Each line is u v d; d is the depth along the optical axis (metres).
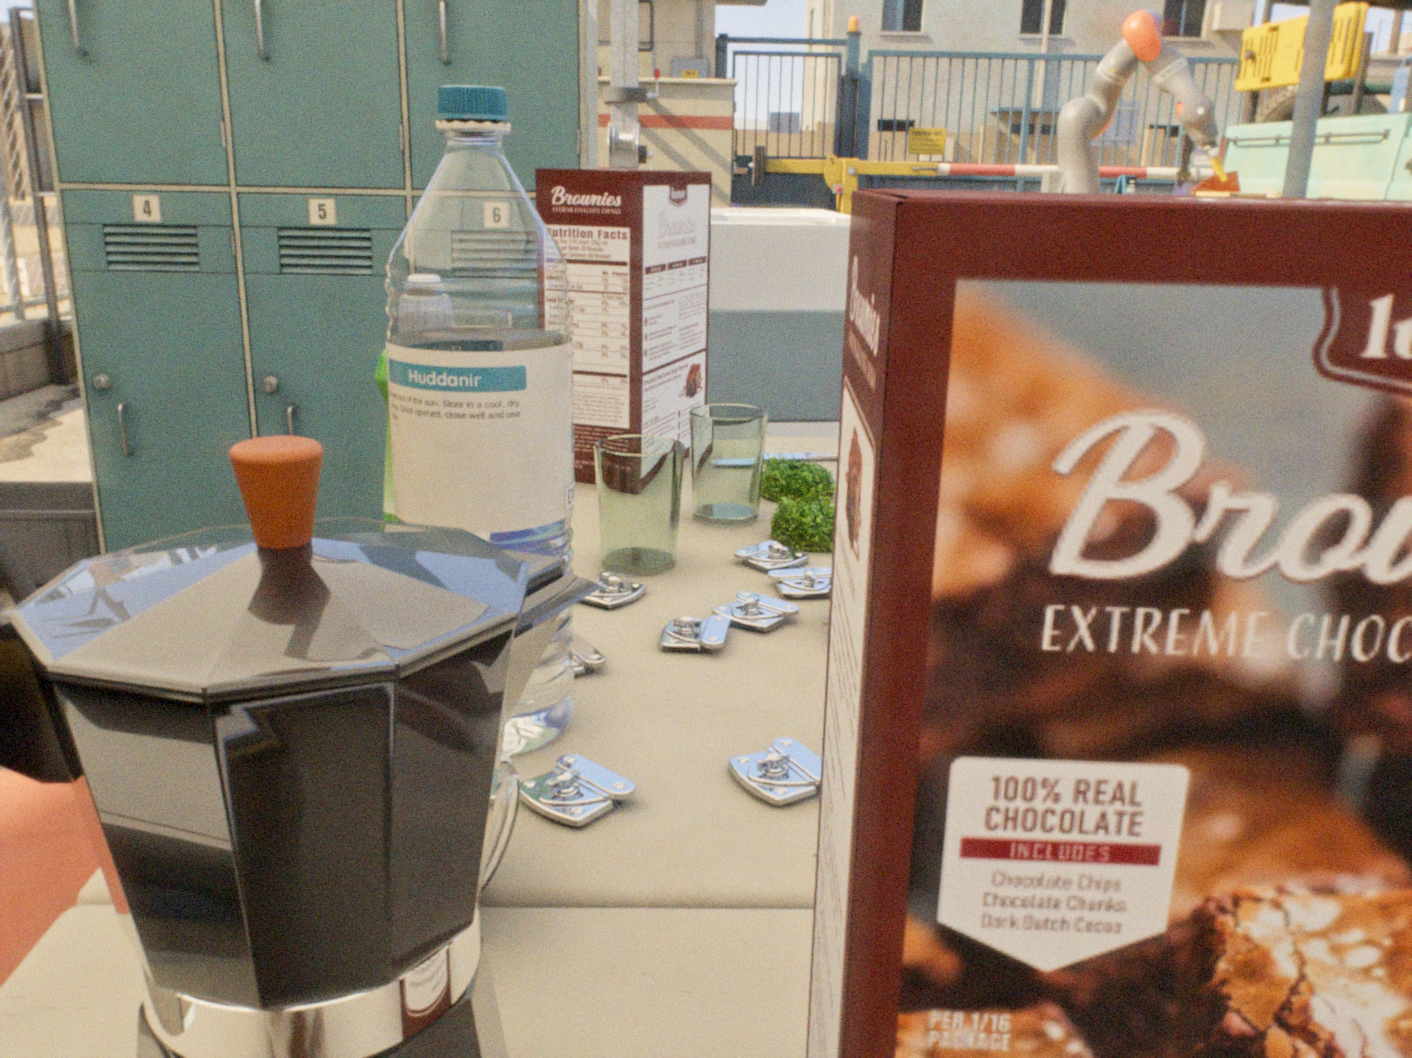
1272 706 0.225
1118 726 0.227
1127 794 0.231
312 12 2.519
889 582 0.221
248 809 0.246
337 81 2.558
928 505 0.217
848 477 0.280
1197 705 0.225
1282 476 0.212
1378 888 0.235
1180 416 0.210
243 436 2.771
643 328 1.089
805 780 0.579
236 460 0.270
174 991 0.274
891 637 0.224
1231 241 0.202
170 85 2.554
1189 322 0.206
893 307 0.207
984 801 0.233
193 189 2.616
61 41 2.526
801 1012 0.431
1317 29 3.038
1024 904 0.239
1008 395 0.211
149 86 2.554
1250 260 0.202
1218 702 0.225
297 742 0.244
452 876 0.285
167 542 0.314
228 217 2.633
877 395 0.223
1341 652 0.221
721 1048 0.413
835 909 0.279
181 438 2.770
